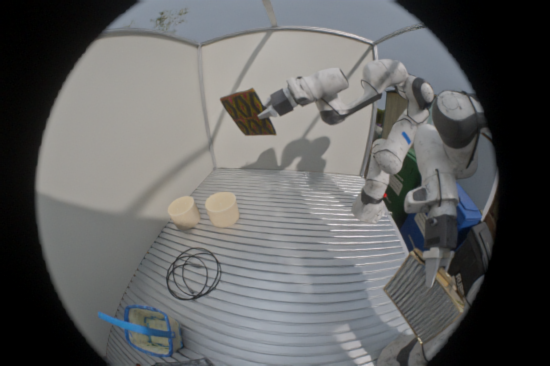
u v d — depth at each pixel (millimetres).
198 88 735
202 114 861
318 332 268
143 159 470
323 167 1004
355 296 339
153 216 553
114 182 330
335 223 619
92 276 162
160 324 246
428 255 104
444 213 98
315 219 661
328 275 435
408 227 822
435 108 73
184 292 371
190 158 822
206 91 783
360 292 346
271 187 894
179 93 587
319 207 716
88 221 204
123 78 218
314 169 1028
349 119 759
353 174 985
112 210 323
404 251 423
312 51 537
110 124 256
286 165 1049
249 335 277
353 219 627
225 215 600
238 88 760
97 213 249
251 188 884
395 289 155
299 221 647
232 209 615
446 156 103
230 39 530
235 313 335
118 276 294
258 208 733
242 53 601
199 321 298
